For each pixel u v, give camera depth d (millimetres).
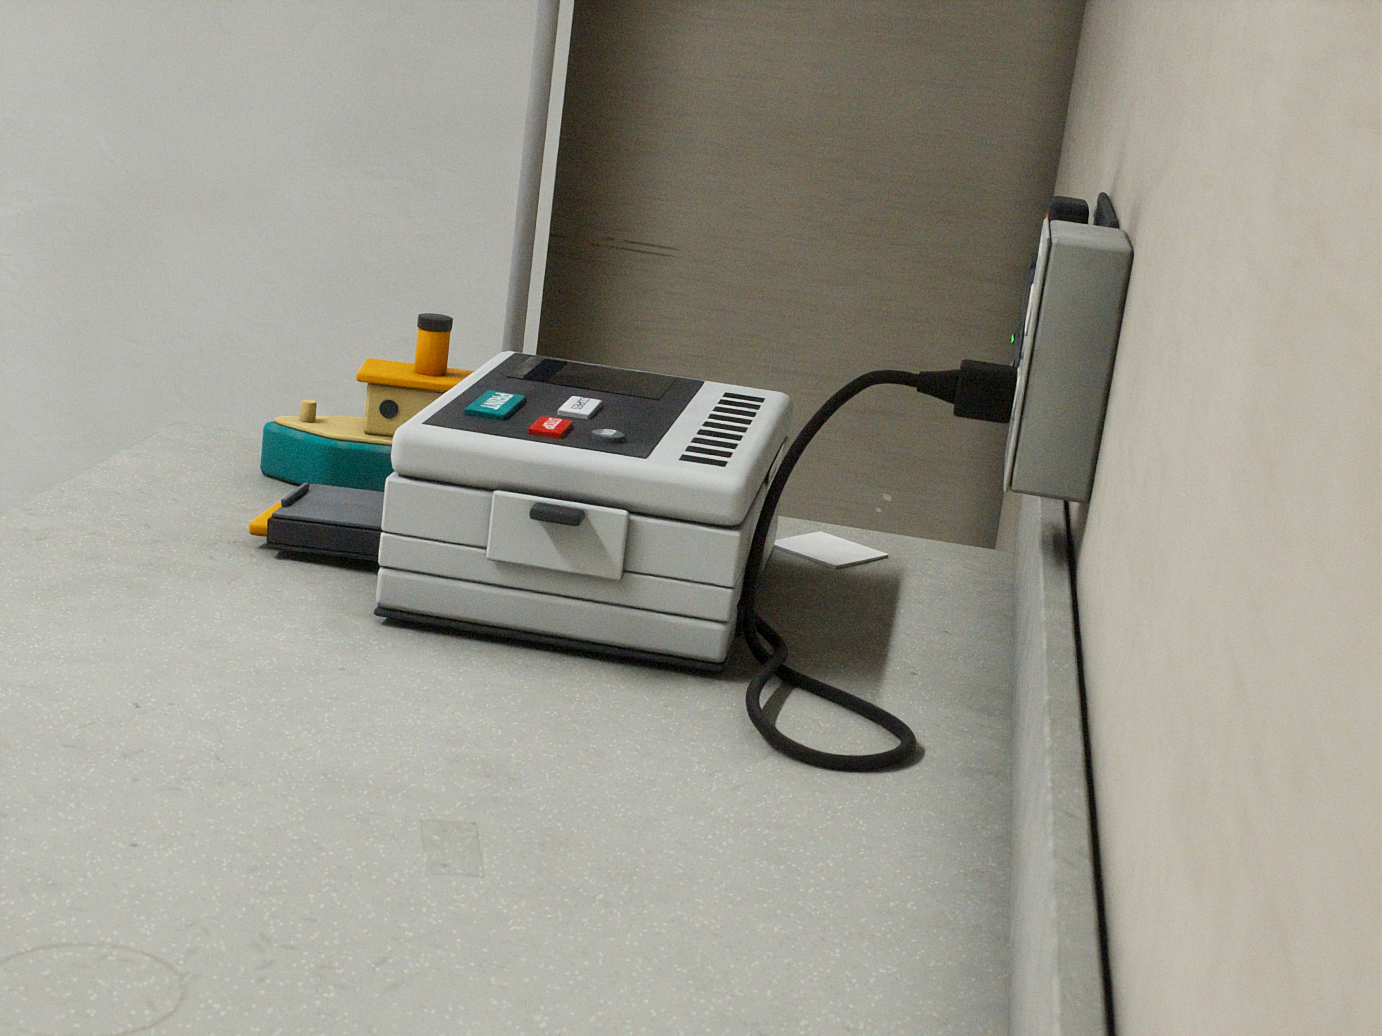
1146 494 733
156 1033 668
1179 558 608
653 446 1058
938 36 2205
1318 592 387
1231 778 453
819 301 2285
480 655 1038
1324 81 477
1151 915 546
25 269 2320
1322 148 464
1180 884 503
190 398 2327
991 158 2225
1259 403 499
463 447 1035
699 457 1050
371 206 2250
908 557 1301
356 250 2263
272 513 1140
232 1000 693
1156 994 514
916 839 888
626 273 2308
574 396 1131
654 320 2315
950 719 1033
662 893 809
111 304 2315
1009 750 1002
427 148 2227
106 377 2335
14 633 989
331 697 961
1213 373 597
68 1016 671
